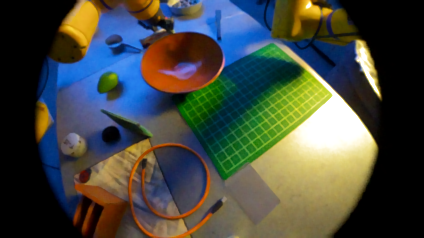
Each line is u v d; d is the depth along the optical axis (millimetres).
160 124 442
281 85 479
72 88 524
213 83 494
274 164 379
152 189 364
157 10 434
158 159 398
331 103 448
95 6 288
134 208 345
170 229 324
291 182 358
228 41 585
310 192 344
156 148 406
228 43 580
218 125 428
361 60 520
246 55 548
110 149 414
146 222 331
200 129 425
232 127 424
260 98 461
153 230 323
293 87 474
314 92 463
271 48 555
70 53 255
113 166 392
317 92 463
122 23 689
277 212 330
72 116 469
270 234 311
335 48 1415
